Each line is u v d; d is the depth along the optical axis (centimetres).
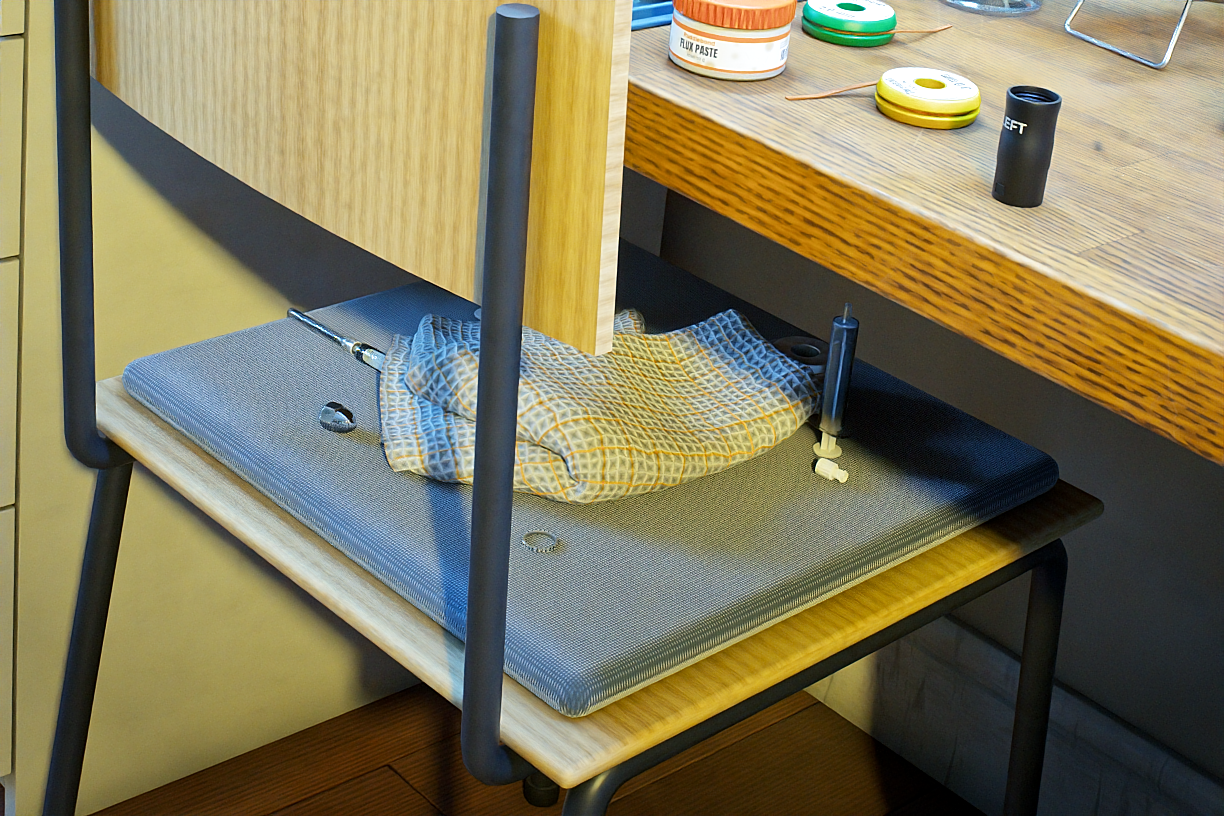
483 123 86.0
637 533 106.0
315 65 92.3
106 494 120.0
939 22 98.8
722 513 108.7
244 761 158.7
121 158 137.4
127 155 137.6
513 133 82.9
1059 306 72.4
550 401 108.1
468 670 91.1
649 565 103.4
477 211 87.4
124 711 150.6
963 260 75.2
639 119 86.8
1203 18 104.1
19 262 135.2
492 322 85.6
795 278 172.1
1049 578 118.3
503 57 82.0
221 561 152.7
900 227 77.2
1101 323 71.2
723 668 99.7
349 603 101.6
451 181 88.0
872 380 124.8
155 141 138.8
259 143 96.6
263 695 159.1
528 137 83.4
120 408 116.8
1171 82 93.8
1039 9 102.6
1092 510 117.7
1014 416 157.2
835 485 112.6
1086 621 154.5
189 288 143.9
